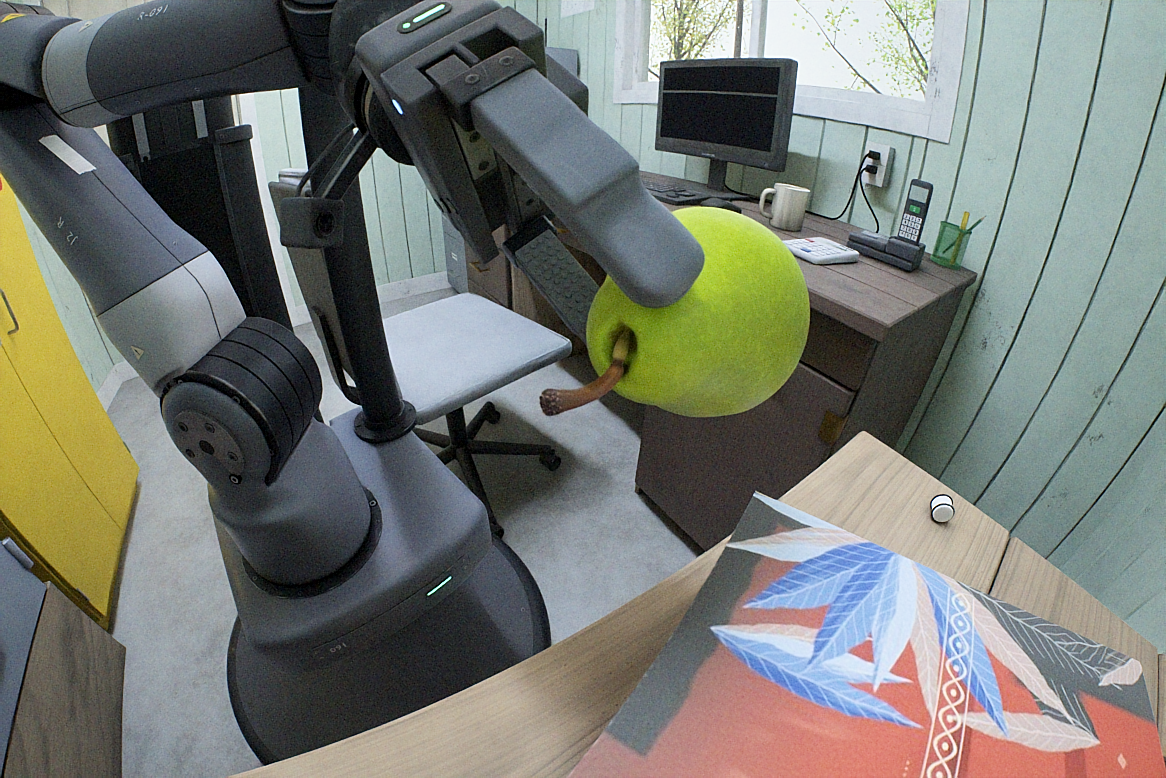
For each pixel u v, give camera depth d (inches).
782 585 5.61
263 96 59.31
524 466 52.07
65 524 25.08
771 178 49.55
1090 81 16.10
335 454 15.05
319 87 7.34
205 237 13.81
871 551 5.94
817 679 4.38
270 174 67.47
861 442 12.98
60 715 14.68
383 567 14.86
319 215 6.85
